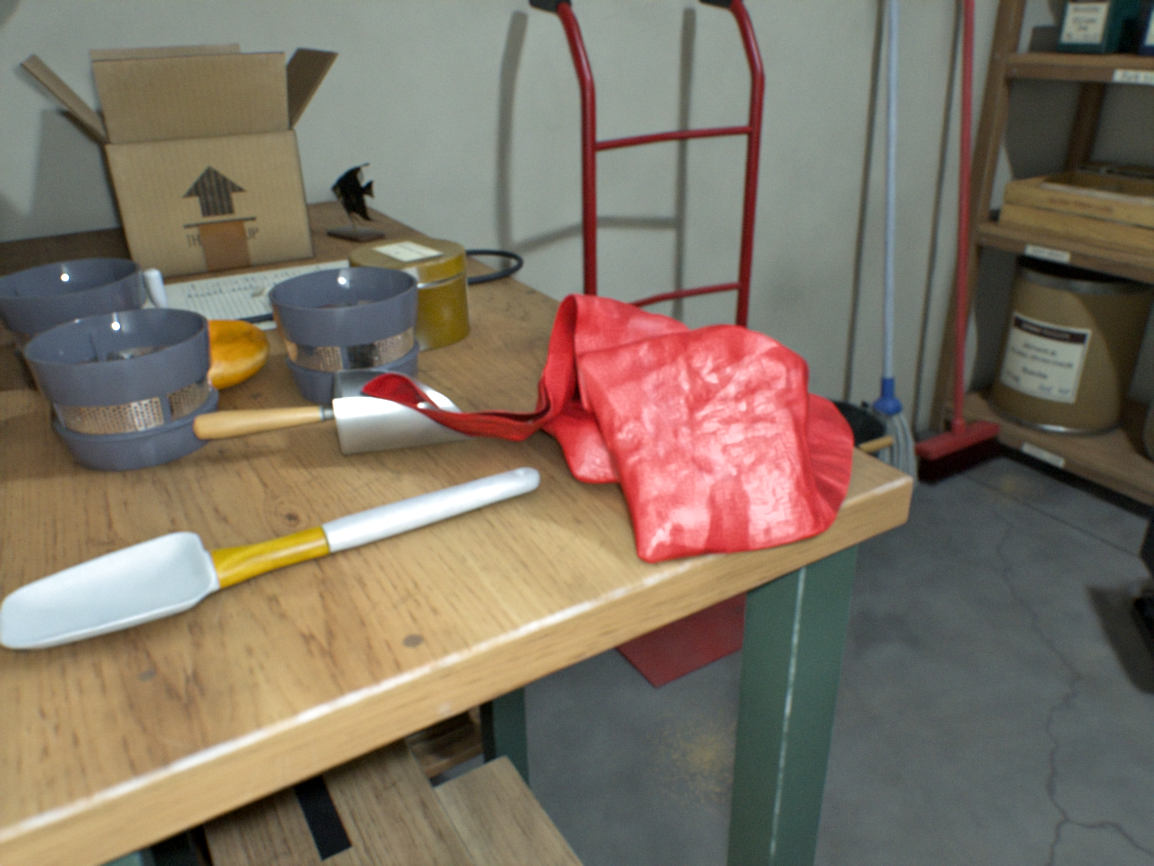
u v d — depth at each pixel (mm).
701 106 1732
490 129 1523
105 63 851
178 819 357
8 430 637
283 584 458
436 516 502
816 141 1920
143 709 377
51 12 1152
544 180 1612
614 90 1620
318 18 1319
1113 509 2118
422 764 1221
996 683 1593
